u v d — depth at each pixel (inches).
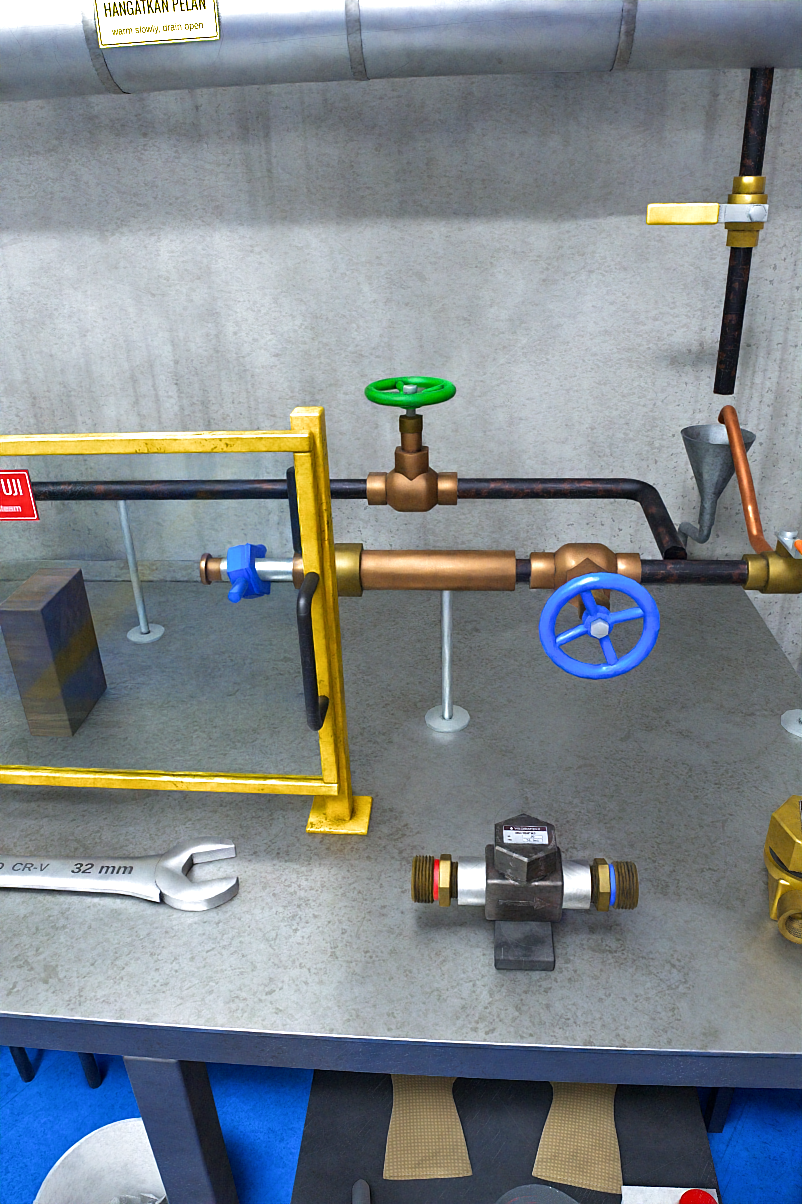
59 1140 50.80
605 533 43.67
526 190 36.68
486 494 34.14
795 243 36.71
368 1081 46.77
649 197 36.39
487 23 28.05
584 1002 20.89
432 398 31.42
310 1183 41.79
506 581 28.58
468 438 41.98
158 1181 45.71
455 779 28.96
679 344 39.11
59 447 21.47
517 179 36.51
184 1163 23.89
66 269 39.73
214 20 28.38
